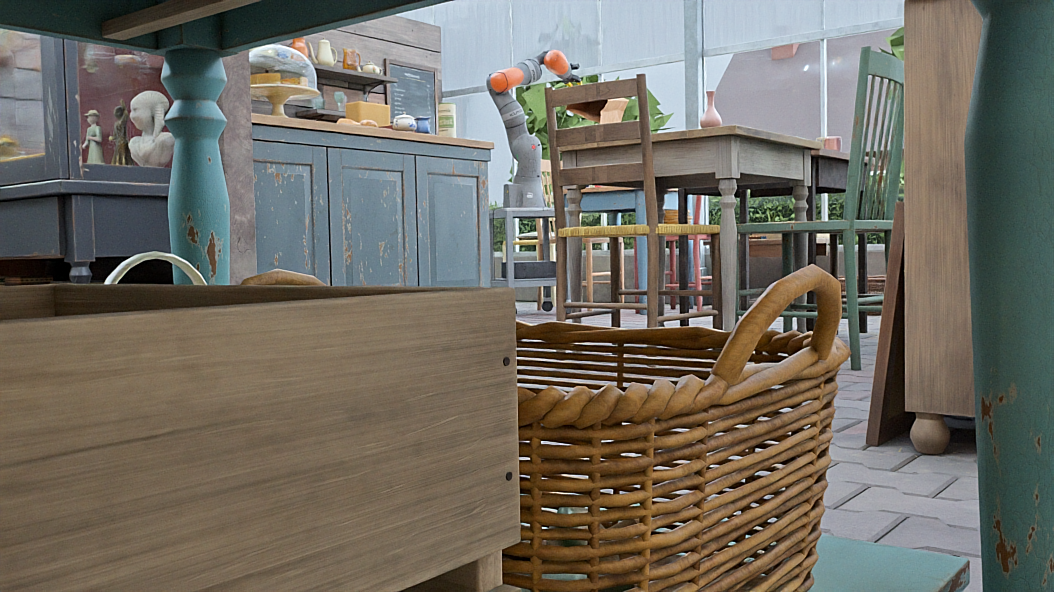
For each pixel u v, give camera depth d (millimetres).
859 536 1254
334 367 274
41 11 981
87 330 217
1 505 202
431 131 7548
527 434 371
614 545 381
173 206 1087
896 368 1838
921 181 1713
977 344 587
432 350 306
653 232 2884
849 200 2880
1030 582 571
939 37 1682
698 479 404
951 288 1690
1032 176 552
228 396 246
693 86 6240
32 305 512
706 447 403
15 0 960
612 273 3412
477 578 340
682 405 380
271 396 257
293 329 262
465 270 4581
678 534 393
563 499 376
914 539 1238
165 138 2342
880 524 1307
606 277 6800
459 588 345
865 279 4079
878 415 1802
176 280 1096
